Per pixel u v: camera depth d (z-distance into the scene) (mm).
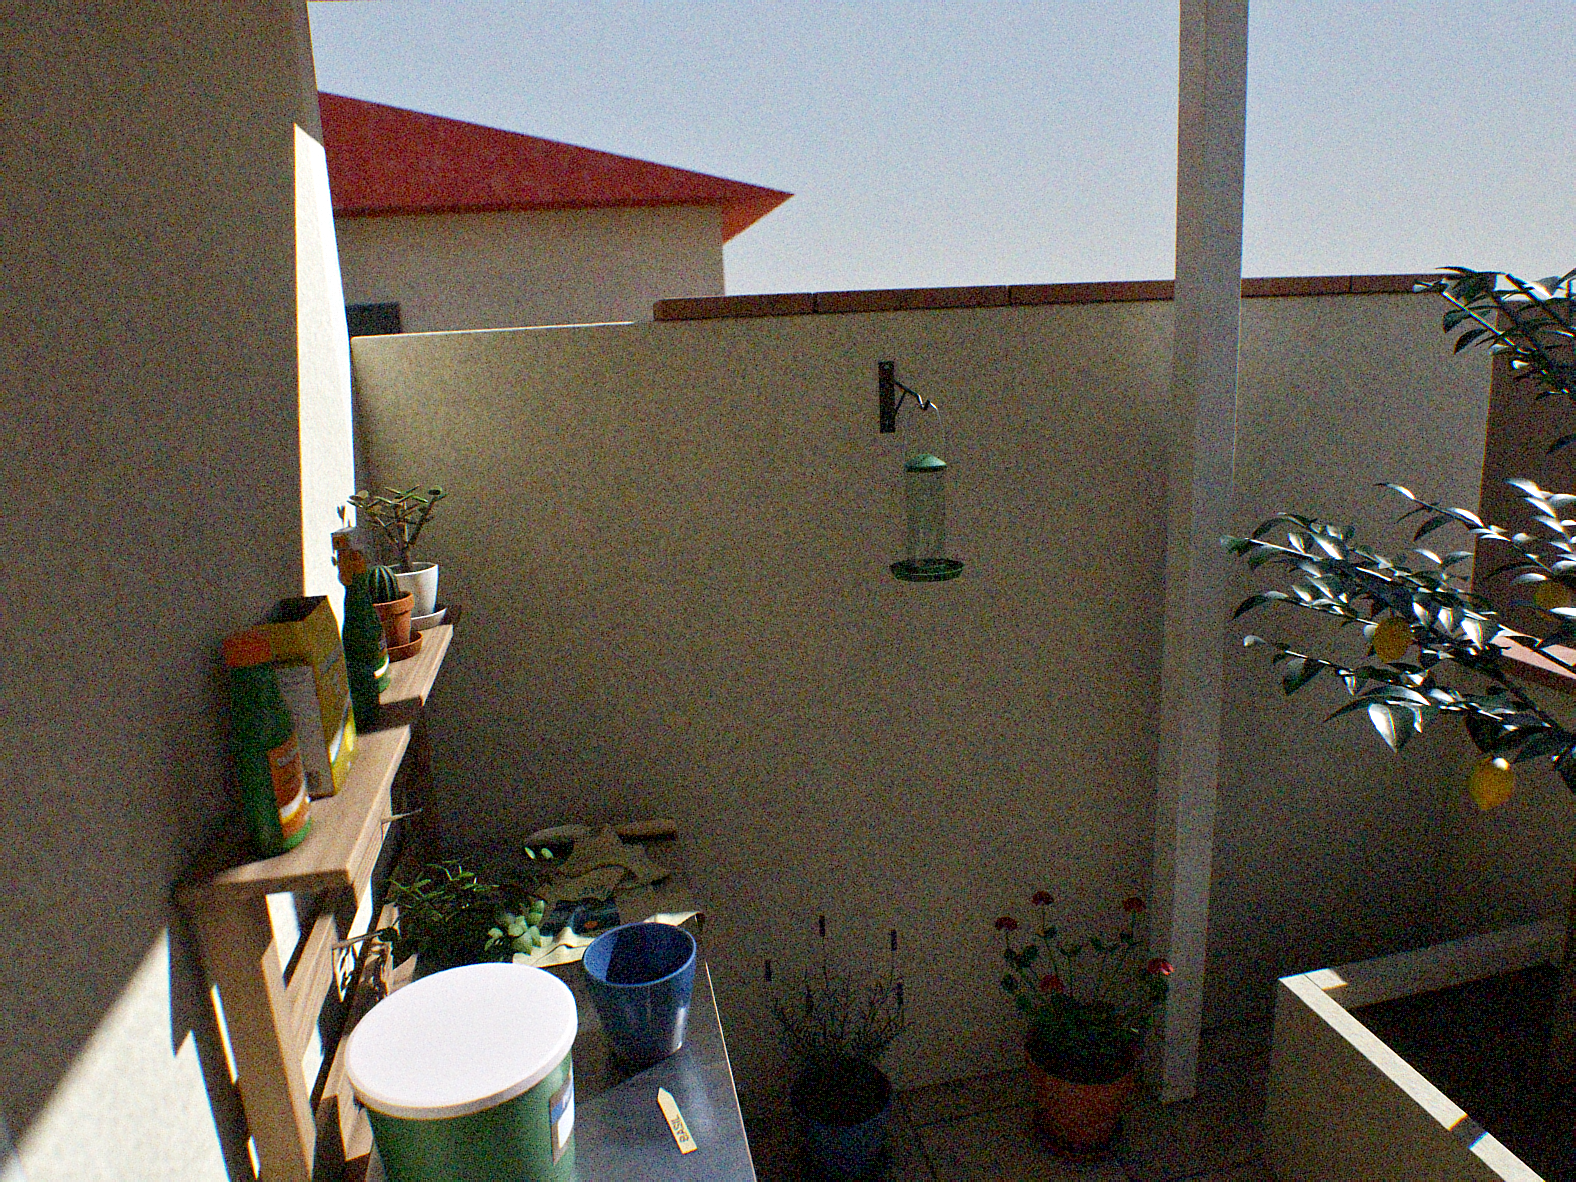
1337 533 1905
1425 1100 1696
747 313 1951
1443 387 2314
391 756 1154
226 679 1073
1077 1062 2204
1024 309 2071
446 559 1949
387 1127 1024
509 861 1877
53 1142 653
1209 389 1958
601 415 1949
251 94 1339
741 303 1944
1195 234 1905
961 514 2141
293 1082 955
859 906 2298
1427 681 1595
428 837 1885
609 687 2069
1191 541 2024
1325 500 2314
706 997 1455
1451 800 2574
